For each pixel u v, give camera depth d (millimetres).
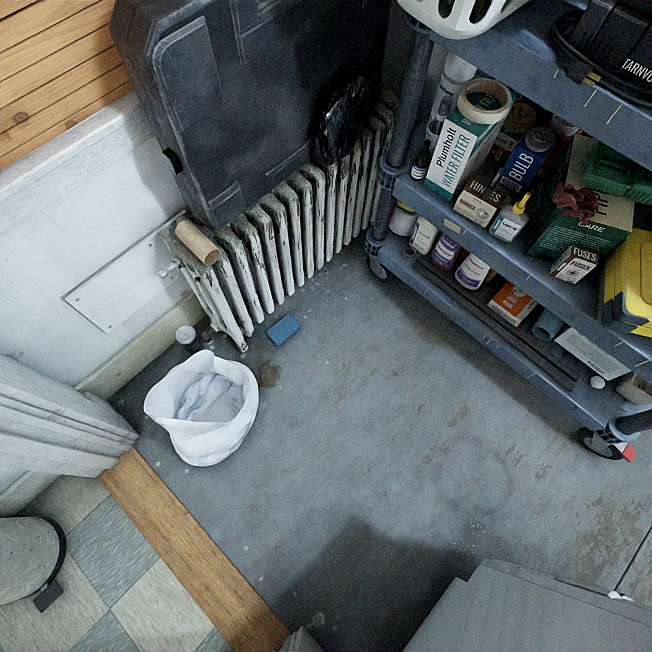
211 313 1303
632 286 790
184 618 1118
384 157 1044
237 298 1124
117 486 1235
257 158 887
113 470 1252
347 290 1498
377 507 1228
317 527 1205
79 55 654
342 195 1189
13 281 827
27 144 683
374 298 1488
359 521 1213
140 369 1363
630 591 1159
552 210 855
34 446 894
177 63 607
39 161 688
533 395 1363
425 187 1013
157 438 1293
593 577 1170
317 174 1034
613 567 1180
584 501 1244
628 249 821
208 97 685
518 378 1384
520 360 1178
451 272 1283
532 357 1168
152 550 1177
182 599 1134
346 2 784
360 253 1558
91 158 759
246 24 649
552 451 1297
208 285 982
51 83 651
